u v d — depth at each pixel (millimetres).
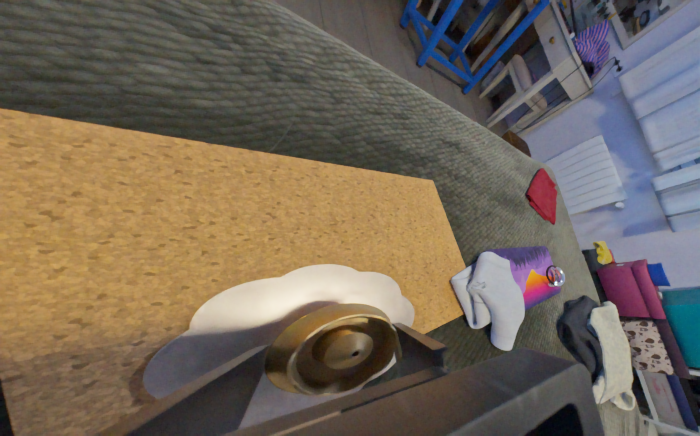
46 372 75
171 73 123
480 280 218
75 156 92
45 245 82
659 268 976
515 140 1758
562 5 1337
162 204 104
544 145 1746
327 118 182
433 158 265
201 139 124
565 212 585
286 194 141
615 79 1366
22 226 80
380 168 205
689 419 991
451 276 221
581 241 1595
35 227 81
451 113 313
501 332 220
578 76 1304
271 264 126
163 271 99
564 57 1181
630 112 1324
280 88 163
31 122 87
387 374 155
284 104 161
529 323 303
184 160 114
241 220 122
